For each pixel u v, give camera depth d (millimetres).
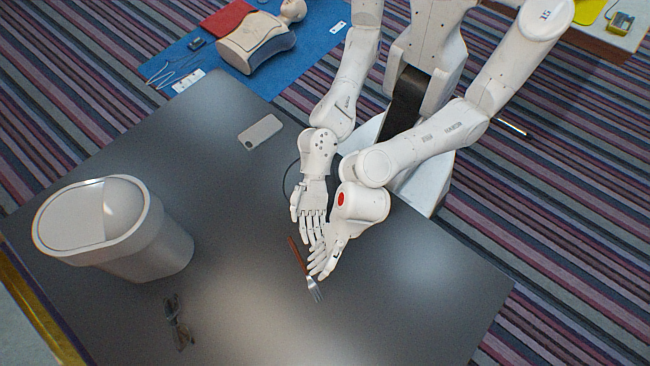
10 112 2199
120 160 1103
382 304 891
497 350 1539
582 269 1708
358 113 2181
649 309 1618
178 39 2514
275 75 2331
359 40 968
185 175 1075
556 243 1772
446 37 875
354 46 961
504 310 1619
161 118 1182
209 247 965
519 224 1822
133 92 2273
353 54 948
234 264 942
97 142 2085
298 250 960
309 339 853
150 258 793
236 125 1166
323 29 2548
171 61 2390
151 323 872
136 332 862
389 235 979
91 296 904
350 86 902
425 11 845
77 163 2015
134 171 1083
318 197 881
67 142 2086
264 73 2341
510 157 2020
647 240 1777
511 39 709
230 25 2517
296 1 2411
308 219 883
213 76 1274
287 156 1107
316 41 2488
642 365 1509
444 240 971
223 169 1085
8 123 2157
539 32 663
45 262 947
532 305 1629
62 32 2556
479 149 2048
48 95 2265
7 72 2365
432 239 973
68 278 927
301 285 915
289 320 874
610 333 1570
